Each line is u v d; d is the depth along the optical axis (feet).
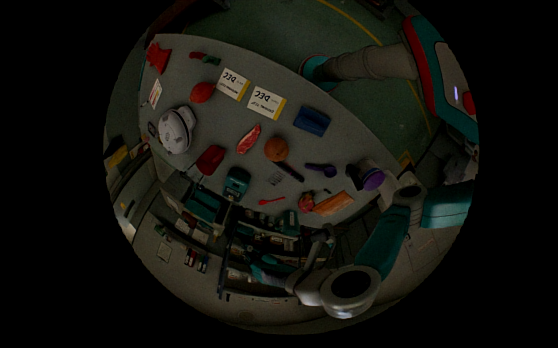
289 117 1.261
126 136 2.203
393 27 1.863
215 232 4.192
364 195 1.938
